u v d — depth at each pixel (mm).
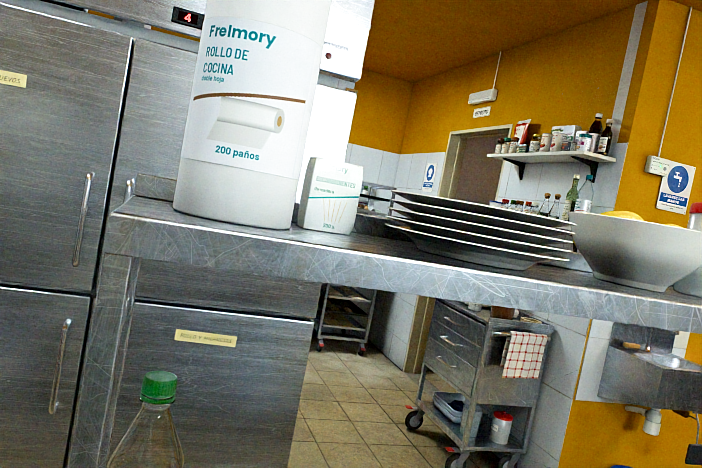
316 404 3603
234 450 1829
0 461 1621
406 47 4352
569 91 3230
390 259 464
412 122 5368
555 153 2937
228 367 1791
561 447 2833
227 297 1765
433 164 4763
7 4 1550
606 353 2841
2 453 1620
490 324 2878
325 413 3483
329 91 1788
